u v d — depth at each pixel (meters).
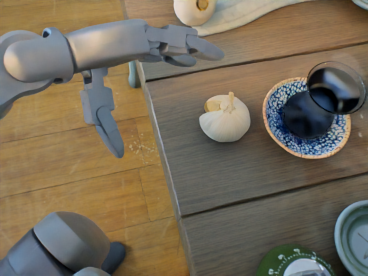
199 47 0.417
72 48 0.365
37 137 1.285
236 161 0.473
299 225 0.452
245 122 0.455
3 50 0.339
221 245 0.433
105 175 1.264
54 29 0.364
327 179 0.478
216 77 0.515
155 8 0.546
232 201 0.454
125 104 1.368
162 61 0.515
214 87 0.509
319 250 0.444
